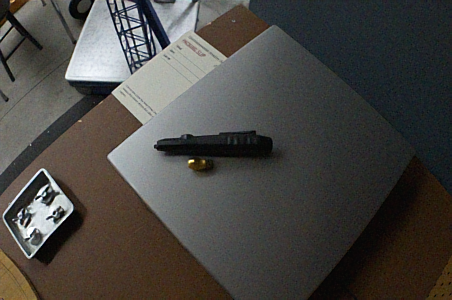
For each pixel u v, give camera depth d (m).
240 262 0.367
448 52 0.433
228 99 0.448
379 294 0.425
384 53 0.571
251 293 0.353
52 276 0.396
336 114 0.454
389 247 0.455
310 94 0.463
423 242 0.461
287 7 0.732
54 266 0.403
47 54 1.586
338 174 0.419
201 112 0.437
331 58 0.718
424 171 0.511
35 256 0.398
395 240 0.460
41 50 1.595
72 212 0.420
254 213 0.391
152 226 0.443
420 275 0.438
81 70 1.351
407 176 0.504
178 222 0.379
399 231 0.466
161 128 0.423
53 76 1.534
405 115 0.618
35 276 0.391
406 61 0.534
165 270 0.421
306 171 0.417
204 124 0.431
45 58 1.575
